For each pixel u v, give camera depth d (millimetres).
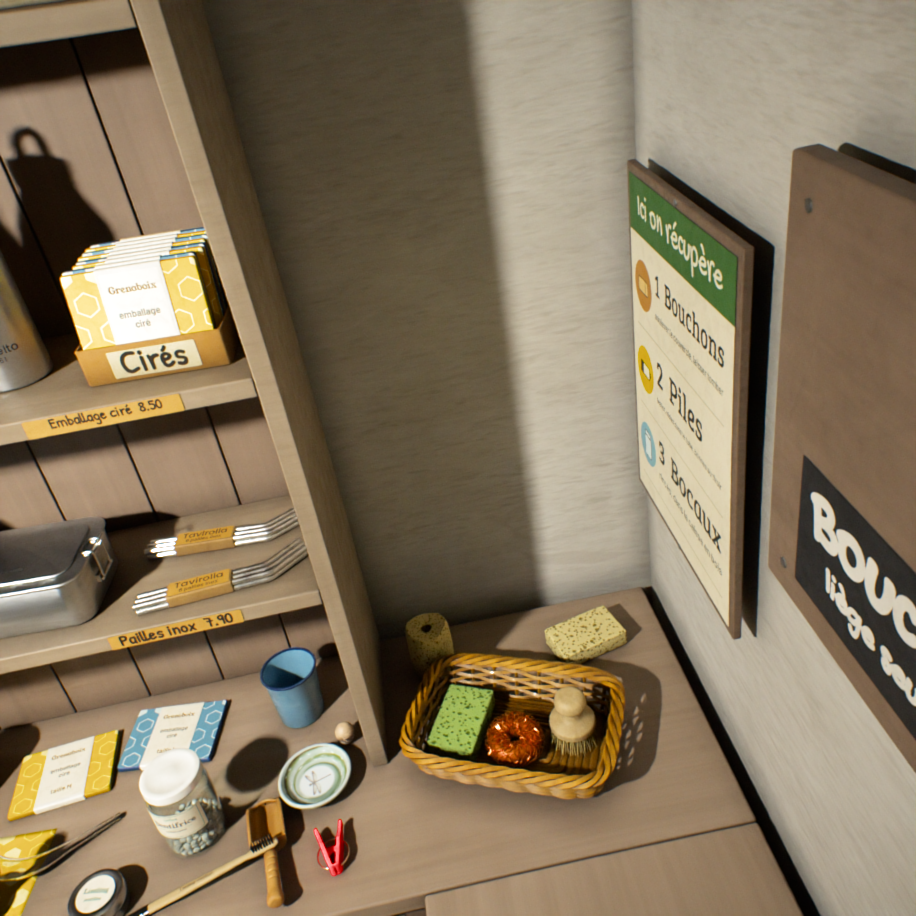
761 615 927
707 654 1165
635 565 1382
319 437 1093
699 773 1082
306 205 1019
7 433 844
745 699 1043
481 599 1373
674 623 1308
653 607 1426
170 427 1104
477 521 1292
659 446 1064
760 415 817
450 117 991
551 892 984
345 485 1226
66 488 1128
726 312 763
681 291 870
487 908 979
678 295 882
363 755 1178
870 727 727
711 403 847
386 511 1259
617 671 1235
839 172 522
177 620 992
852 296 533
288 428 880
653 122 959
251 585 1019
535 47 967
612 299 1136
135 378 881
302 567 1038
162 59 696
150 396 846
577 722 1105
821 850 900
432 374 1155
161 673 1311
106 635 989
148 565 1089
